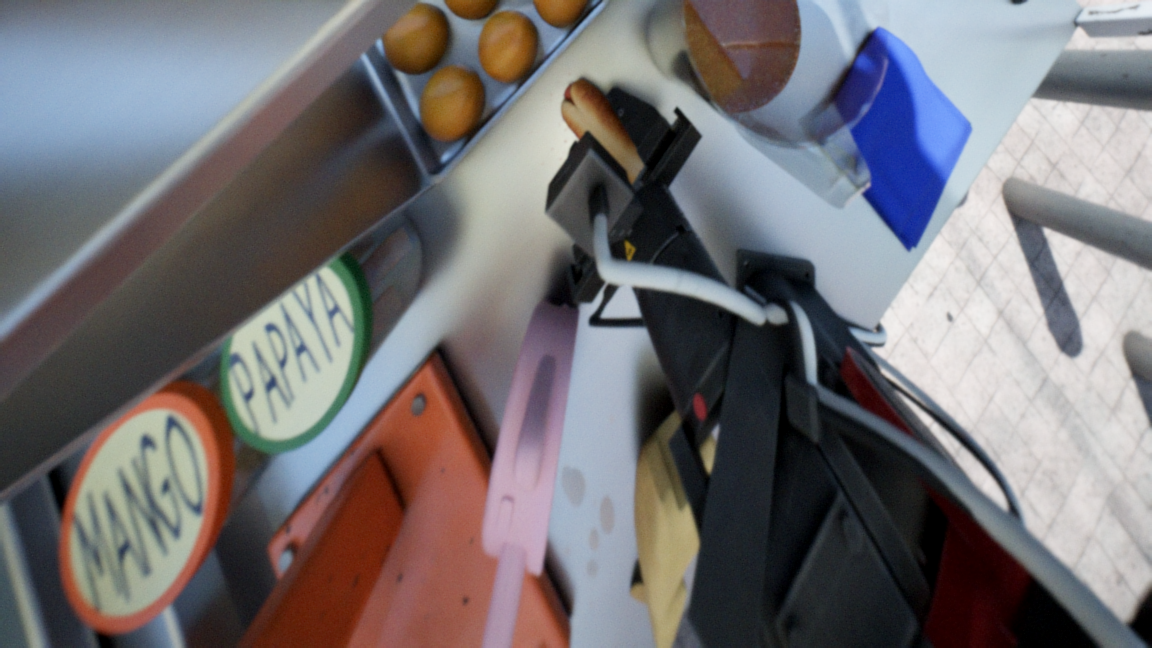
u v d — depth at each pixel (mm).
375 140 257
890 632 82
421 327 283
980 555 124
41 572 211
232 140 58
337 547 206
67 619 210
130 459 202
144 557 194
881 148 298
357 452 253
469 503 248
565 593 253
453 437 255
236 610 240
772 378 123
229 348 213
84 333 107
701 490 117
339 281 220
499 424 271
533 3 321
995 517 76
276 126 65
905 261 293
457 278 290
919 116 298
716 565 99
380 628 235
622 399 274
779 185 304
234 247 150
